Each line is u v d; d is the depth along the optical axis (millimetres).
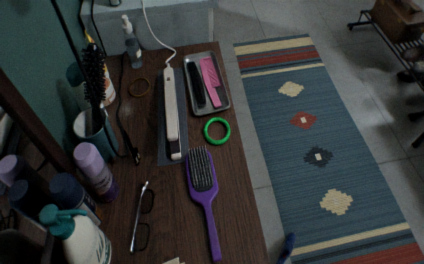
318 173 1452
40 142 448
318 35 2116
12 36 468
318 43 2061
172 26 843
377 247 1245
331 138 1577
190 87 758
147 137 679
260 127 1619
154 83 783
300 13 2279
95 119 587
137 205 582
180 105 733
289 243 1142
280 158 1502
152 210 576
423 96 1767
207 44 881
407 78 1821
